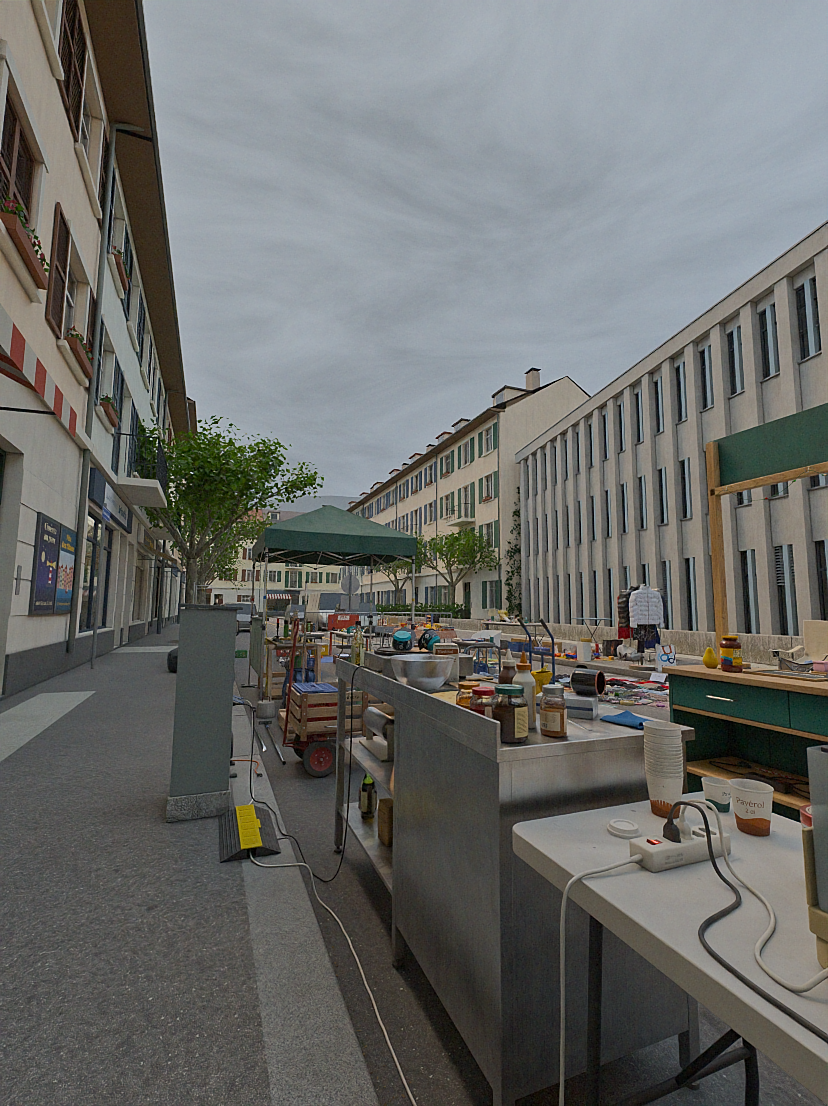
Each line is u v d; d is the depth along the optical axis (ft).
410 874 5.266
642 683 27.148
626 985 4.028
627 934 2.497
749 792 3.399
